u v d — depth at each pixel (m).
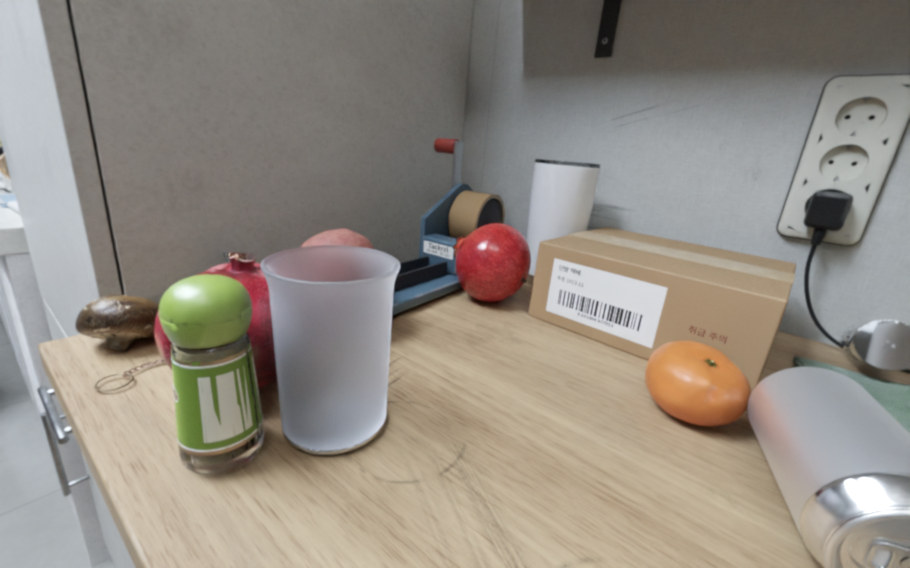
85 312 0.300
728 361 0.292
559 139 0.629
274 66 0.452
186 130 0.402
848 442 0.189
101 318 0.298
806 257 0.471
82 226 0.366
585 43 0.578
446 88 0.675
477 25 0.680
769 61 0.458
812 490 0.183
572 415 0.292
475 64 0.696
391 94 0.589
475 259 0.444
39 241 0.595
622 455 0.256
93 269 0.375
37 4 0.308
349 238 0.350
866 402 0.217
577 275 0.415
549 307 0.444
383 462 0.234
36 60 0.351
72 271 0.453
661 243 0.486
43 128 0.393
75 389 0.273
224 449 0.208
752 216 0.495
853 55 0.417
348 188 0.572
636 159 0.565
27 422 1.377
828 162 0.443
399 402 0.289
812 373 0.246
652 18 0.521
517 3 0.629
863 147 0.418
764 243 0.493
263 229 0.490
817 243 0.439
